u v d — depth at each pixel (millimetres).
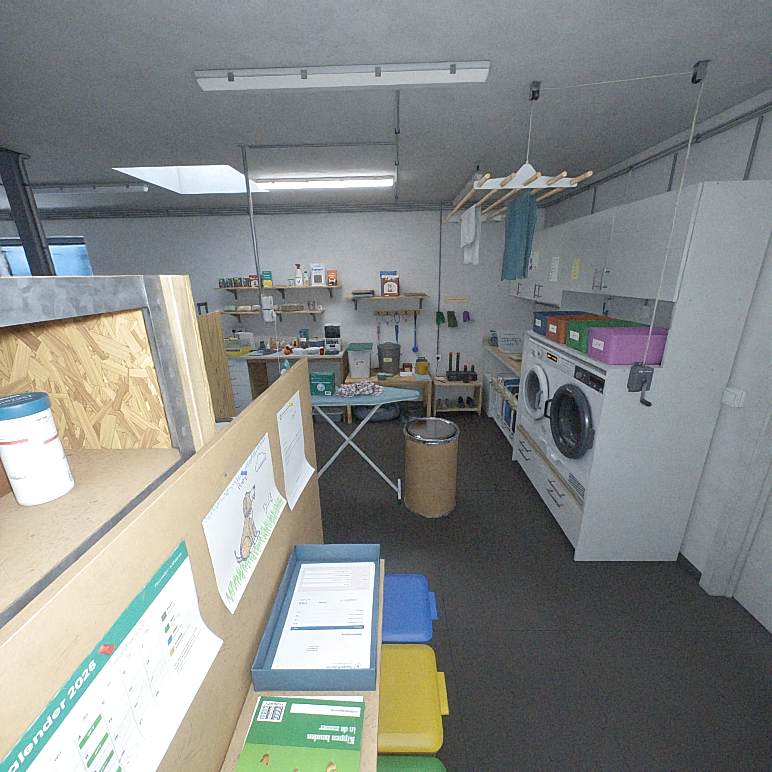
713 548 1941
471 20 1153
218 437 619
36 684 298
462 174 2980
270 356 4066
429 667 1184
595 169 2905
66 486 464
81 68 1376
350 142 2205
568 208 3547
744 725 1410
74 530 397
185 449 560
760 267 1674
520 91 1616
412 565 2210
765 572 1776
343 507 2771
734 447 1826
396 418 4445
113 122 1859
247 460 719
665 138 2238
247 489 717
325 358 4118
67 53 1283
